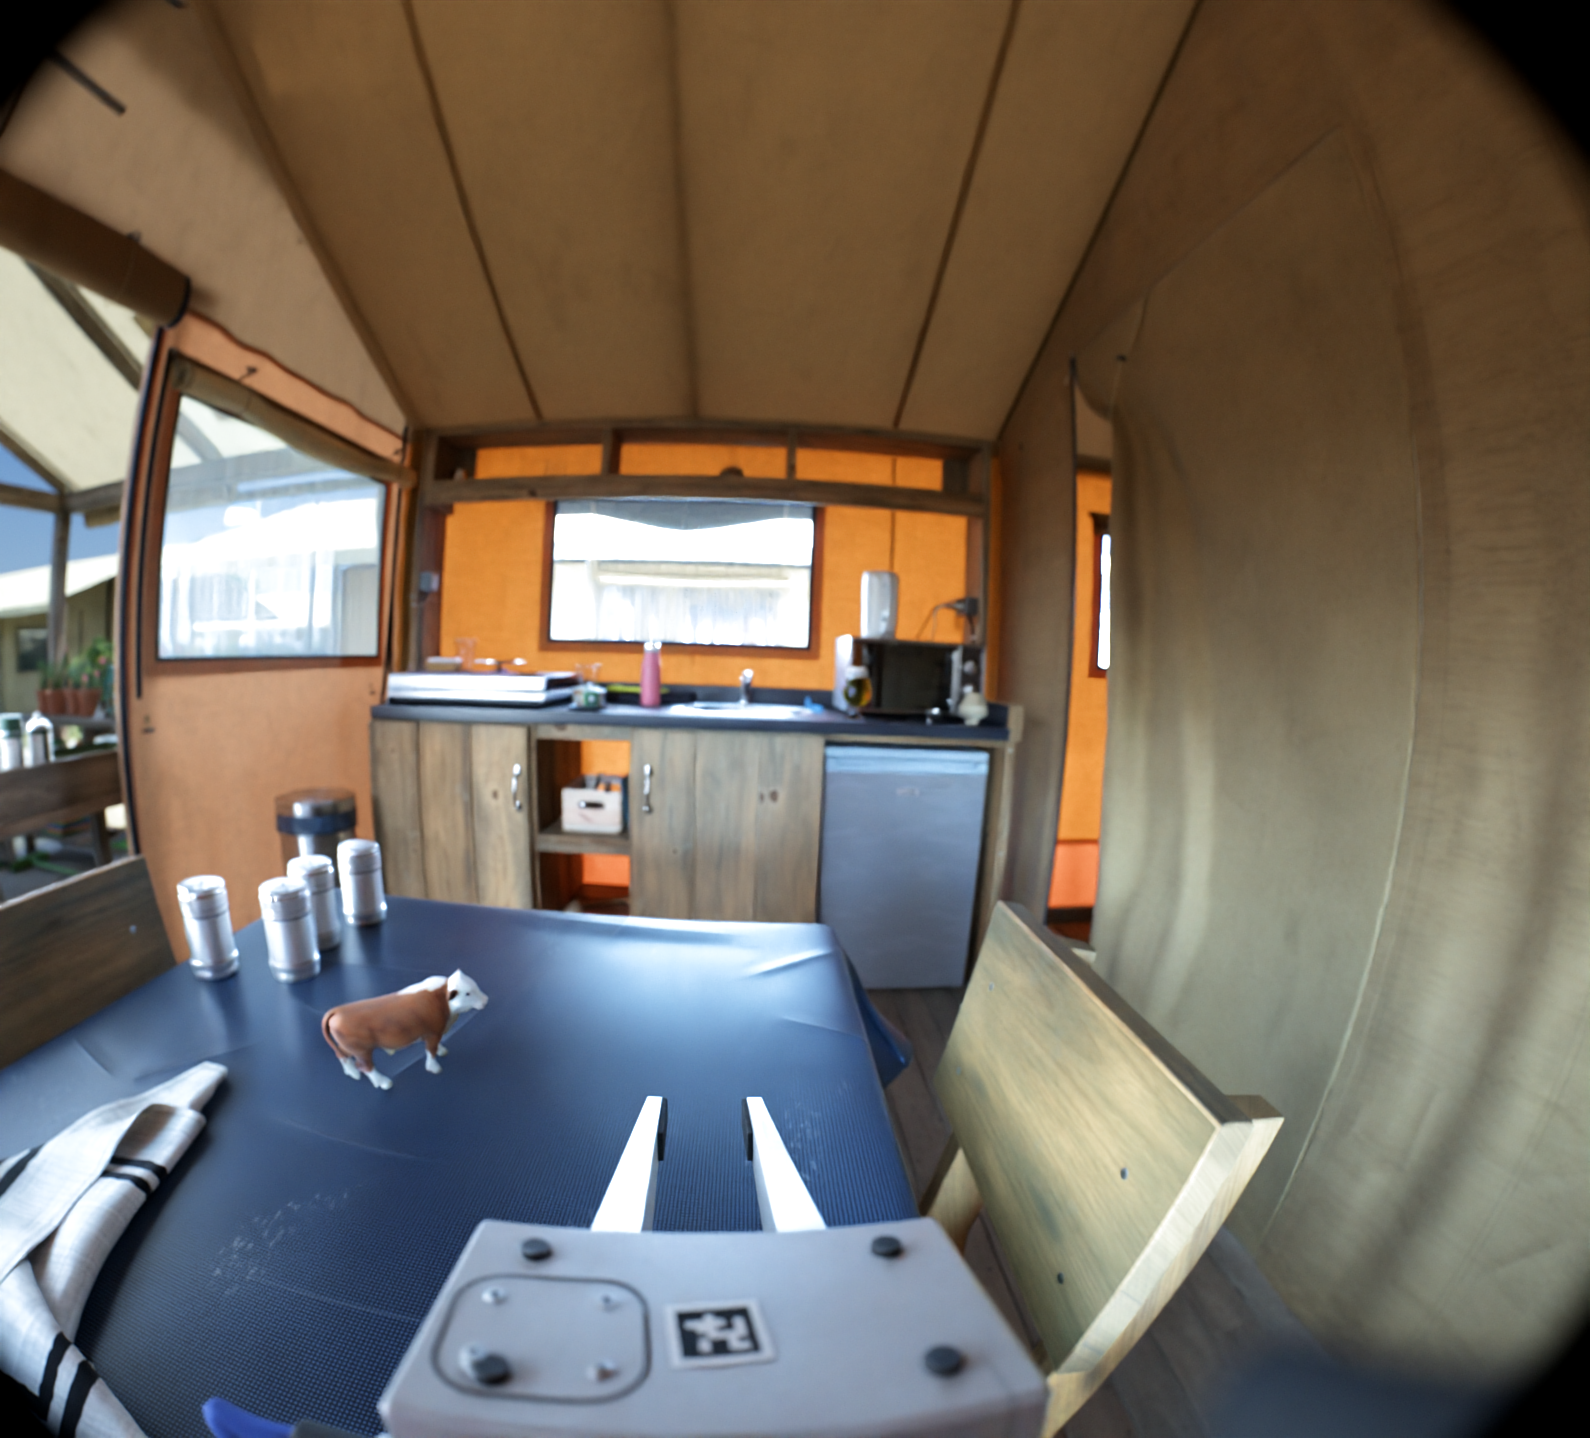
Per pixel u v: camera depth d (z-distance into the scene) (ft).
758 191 5.142
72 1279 0.490
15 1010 1.102
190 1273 0.669
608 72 3.848
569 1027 1.808
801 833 6.760
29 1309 0.365
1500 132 1.088
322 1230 0.888
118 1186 0.733
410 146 4.201
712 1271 0.316
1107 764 5.125
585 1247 0.329
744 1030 1.872
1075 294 5.921
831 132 4.475
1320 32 1.807
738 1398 0.212
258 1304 0.672
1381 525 2.585
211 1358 0.530
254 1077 1.277
